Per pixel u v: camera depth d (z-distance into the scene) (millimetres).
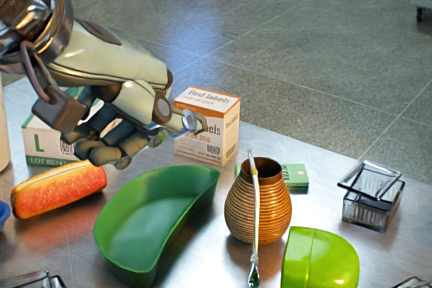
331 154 1150
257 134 1201
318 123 3084
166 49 3764
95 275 871
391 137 2996
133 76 480
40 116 341
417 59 3774
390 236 960
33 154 1082
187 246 930
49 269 877
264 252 924
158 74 503
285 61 3672
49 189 952
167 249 923
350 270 712
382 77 3542
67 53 425
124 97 481
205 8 4366
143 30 4003
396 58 3772
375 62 3709
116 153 544
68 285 852
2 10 355
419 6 4232
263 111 3167
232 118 1090
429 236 961
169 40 3878
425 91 3417
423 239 955
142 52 498
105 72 456
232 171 1096
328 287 698
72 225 960
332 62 3685
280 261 908
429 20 4351
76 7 4333
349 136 2991
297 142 1181
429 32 4158
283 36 3987
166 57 3669
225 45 3838
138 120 501
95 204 1006
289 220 916
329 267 706
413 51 3873
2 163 1060
